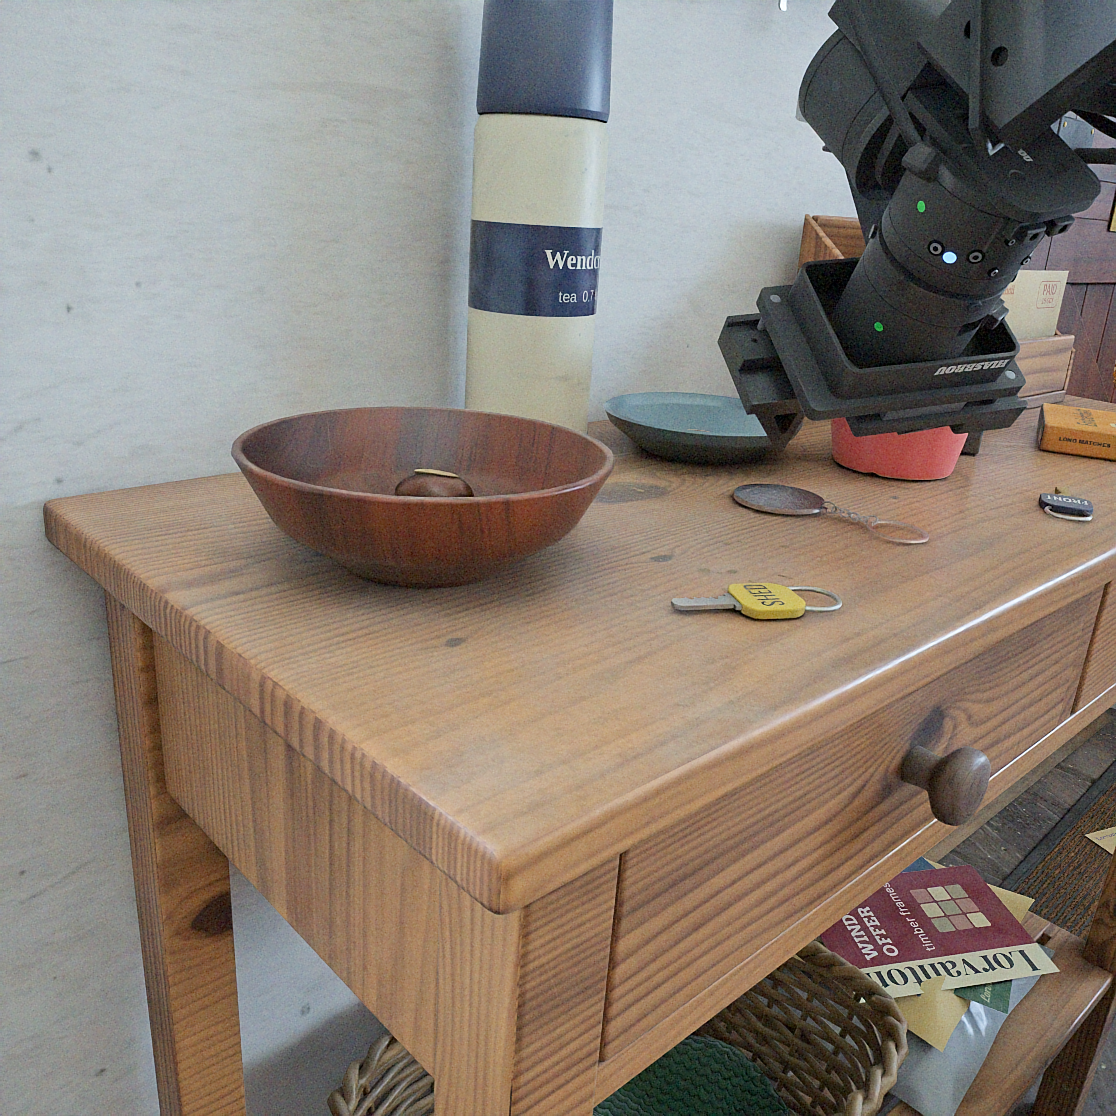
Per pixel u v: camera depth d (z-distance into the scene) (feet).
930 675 1.333
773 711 1.097
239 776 1.455
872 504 1.899
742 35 2.447
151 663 1.634
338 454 1.575
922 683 1.324
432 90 1.917
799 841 1.314
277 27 1.683
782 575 1.492
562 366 1.942
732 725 1.059
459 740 0.996
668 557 1.545
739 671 1.182
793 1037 2.687
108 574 1.436
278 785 1.359
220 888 1.860
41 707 1.750
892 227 1.265
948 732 1.568
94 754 1.844
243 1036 2.294
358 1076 2.185
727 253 2.648
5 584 1.648
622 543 1.594
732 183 2.581
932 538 1.721
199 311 1.737
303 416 1.546
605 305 2.399
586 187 1.847
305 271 1.850
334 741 1.012
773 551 1.603
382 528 1.203
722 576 1.481
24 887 1.824
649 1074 2.503
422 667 1.142
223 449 1.844
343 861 1.256
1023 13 1.020
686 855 1.125
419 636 1.219
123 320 1.654
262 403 1.870
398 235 1.961
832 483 2.027
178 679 1.564
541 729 1.026
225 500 1.677
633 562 1.514
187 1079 1.938
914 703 1.441
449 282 2.076
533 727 1.029
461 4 1.904
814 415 1.382
